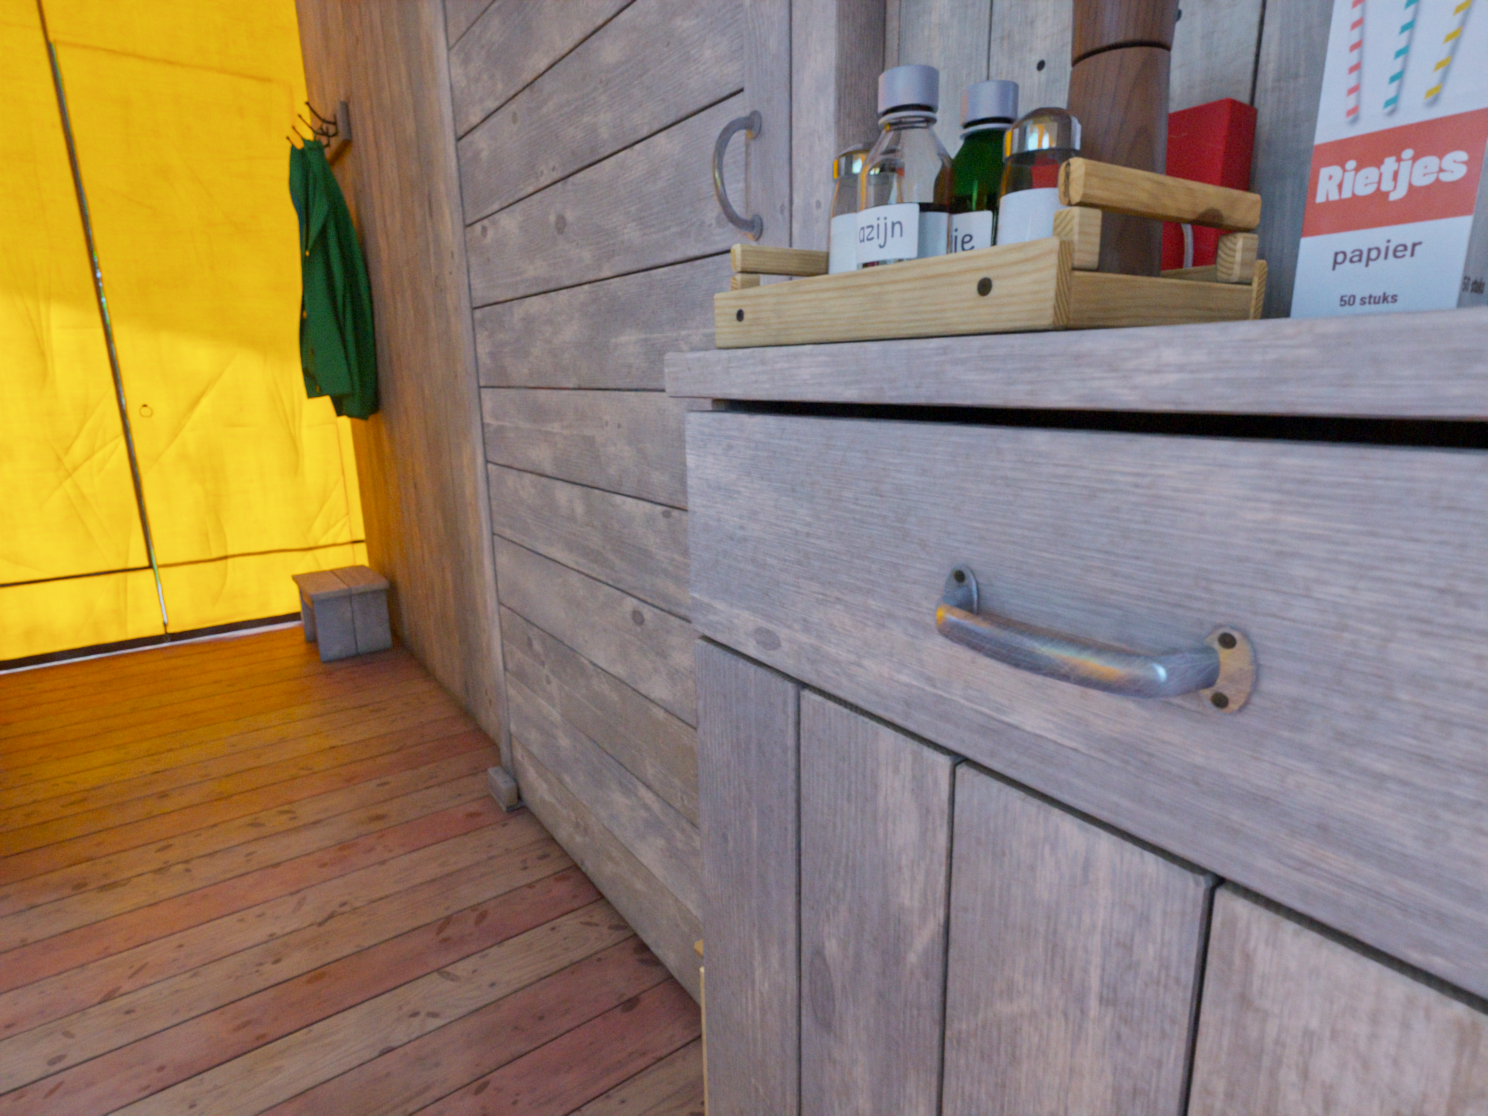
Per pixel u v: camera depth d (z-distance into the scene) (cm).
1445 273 37.8
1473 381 20.3
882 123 42.3
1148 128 37.7
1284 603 25.0
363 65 208.3
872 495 39.1
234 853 156.8
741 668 51.0
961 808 37.4
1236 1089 28.7
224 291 272.6
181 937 133.6
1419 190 38.1
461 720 214.7
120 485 265.7
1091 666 26.7
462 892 143.4
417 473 225.6
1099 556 29.8
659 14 87.4
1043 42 58.3
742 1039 58.1
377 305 234.6
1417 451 22.0
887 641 39.7
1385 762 23.5
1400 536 22.4
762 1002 55.0
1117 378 27.6
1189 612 27.4
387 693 234.0
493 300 141.2
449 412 191.6
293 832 163.5
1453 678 22.0
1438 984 23.9
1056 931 34.0
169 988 122.5
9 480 249.8
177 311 266.2
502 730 173.5
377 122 205.6
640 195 96.0
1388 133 38.8
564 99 108.4
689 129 85.9
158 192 258.3
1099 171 31.2
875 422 38.4
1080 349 28.6
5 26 233.1
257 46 267.2
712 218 84.8
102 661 265.2
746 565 48.8
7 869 153.4
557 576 135.5
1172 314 35.7
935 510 36.0
